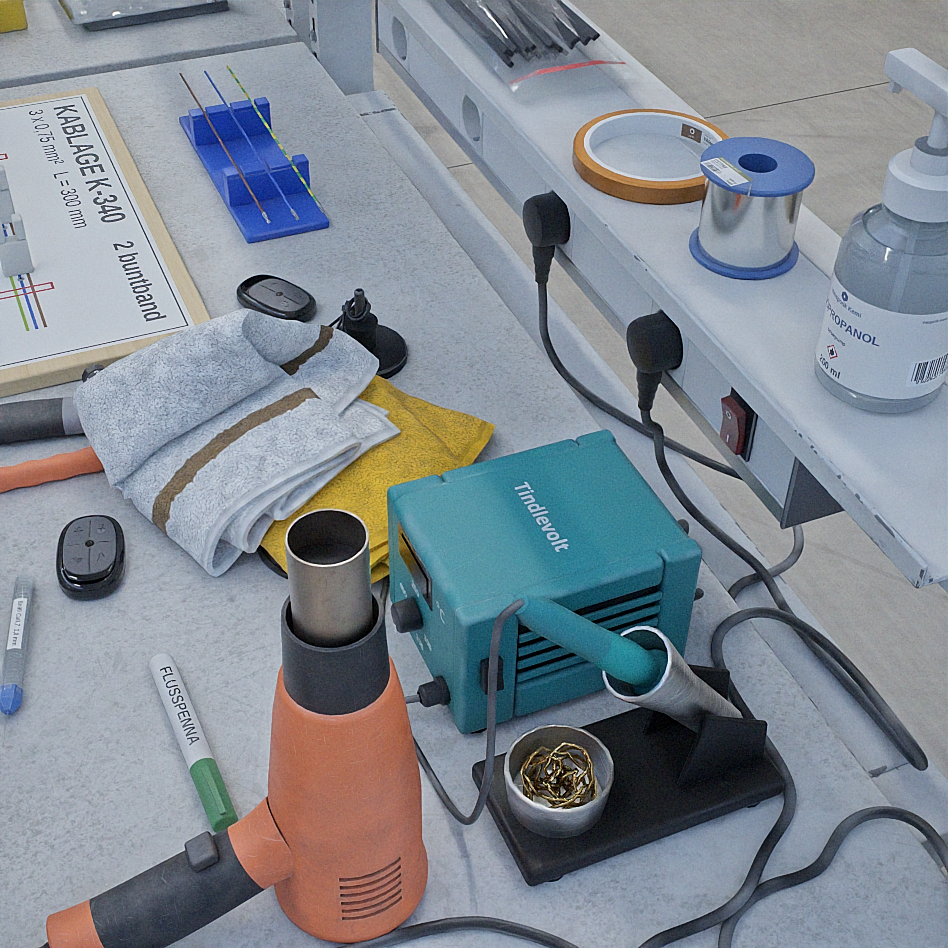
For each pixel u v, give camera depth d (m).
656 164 0.811
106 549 0.912
